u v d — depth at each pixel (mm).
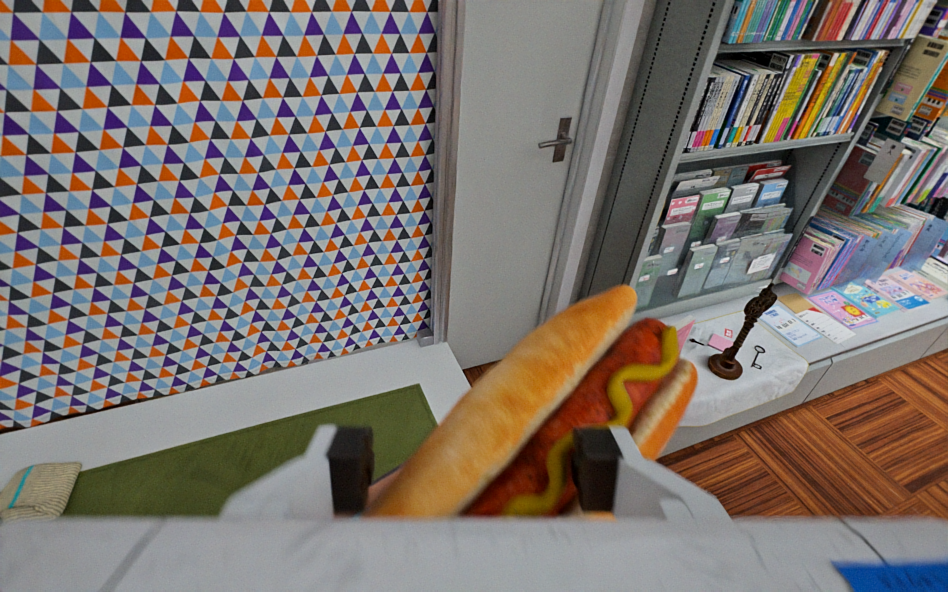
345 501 134
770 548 90
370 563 86
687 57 1338
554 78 1505
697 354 1828
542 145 1562
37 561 86
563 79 1519
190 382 928
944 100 1599
